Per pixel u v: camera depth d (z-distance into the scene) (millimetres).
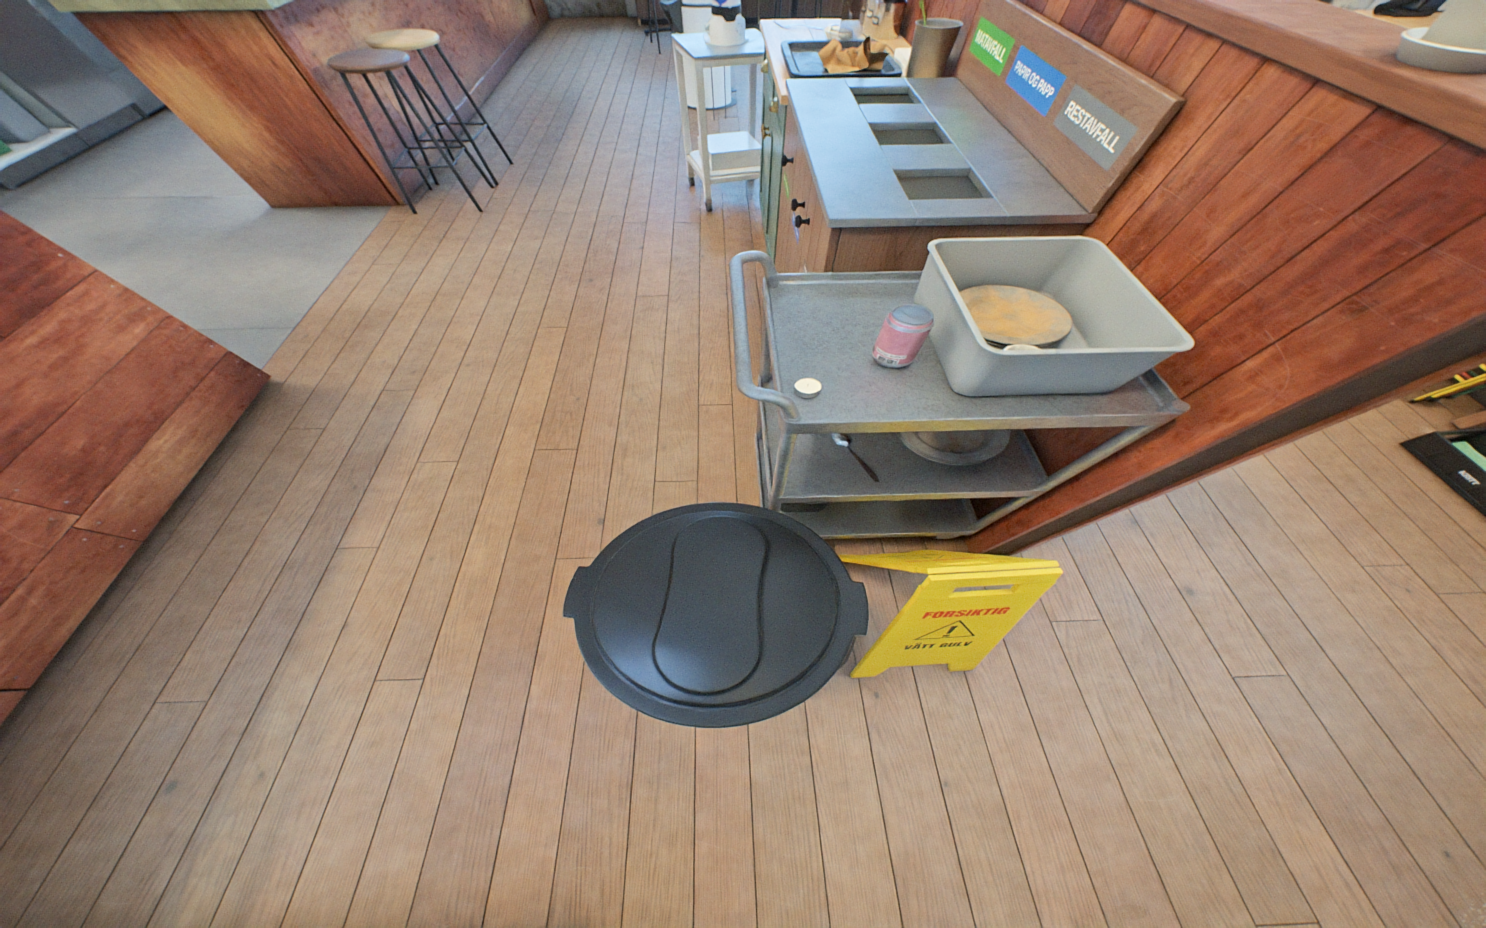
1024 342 747
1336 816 1035
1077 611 1303
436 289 2201
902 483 1010
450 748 1114
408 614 1302
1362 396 582
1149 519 1473
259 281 2242
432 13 3048
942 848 1004
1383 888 965
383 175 2514
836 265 958
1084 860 993
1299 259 565
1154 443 770
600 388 1817
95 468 1305
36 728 1141
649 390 1810
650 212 2626
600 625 777
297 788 1069
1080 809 1043
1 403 1141
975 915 943
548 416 1732
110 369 1348
